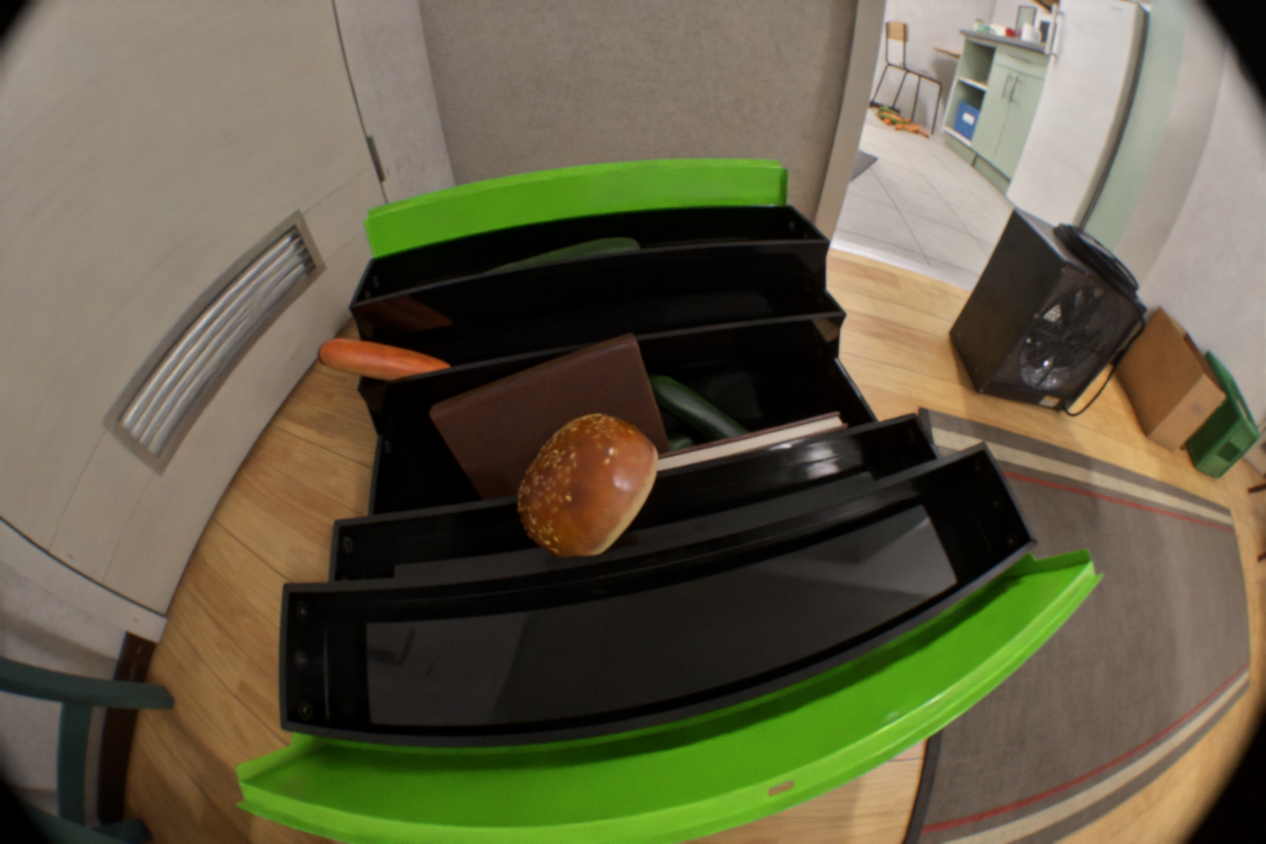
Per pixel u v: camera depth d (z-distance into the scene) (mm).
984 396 546
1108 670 216
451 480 487
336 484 482
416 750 183
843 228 878
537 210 452
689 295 486
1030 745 208
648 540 329
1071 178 759
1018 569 212
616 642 234
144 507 307
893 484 238
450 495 474
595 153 774
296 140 435
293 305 547
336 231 592
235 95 293
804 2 416
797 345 443
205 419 414
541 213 455
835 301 431
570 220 446
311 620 216
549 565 217
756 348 434
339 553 279
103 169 153
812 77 525
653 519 340
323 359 324
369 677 211
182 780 174
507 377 387
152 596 301
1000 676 118
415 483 479
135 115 162
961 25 1477
